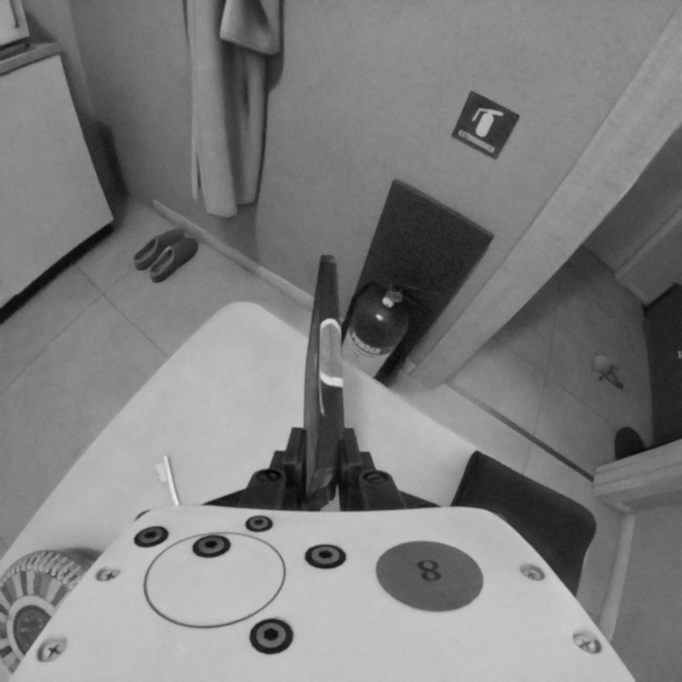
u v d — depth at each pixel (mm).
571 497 1003
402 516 70
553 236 521
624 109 296
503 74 375
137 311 1046
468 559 50
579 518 318
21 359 823
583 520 317
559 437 1138
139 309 1053
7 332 851
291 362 398
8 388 758
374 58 458
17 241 747
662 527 757
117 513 255
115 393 877
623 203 1664
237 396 356
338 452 129
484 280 706
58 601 143
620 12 207
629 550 831
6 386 758
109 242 1183
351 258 900
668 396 1236
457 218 606
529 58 333
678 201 1375
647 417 1320
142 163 1104
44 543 212
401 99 500
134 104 848
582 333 1520
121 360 939
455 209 621
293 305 1204
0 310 830
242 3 369
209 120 563
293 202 855
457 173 559
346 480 110
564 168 431
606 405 1290
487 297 719
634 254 1834
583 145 384
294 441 125
